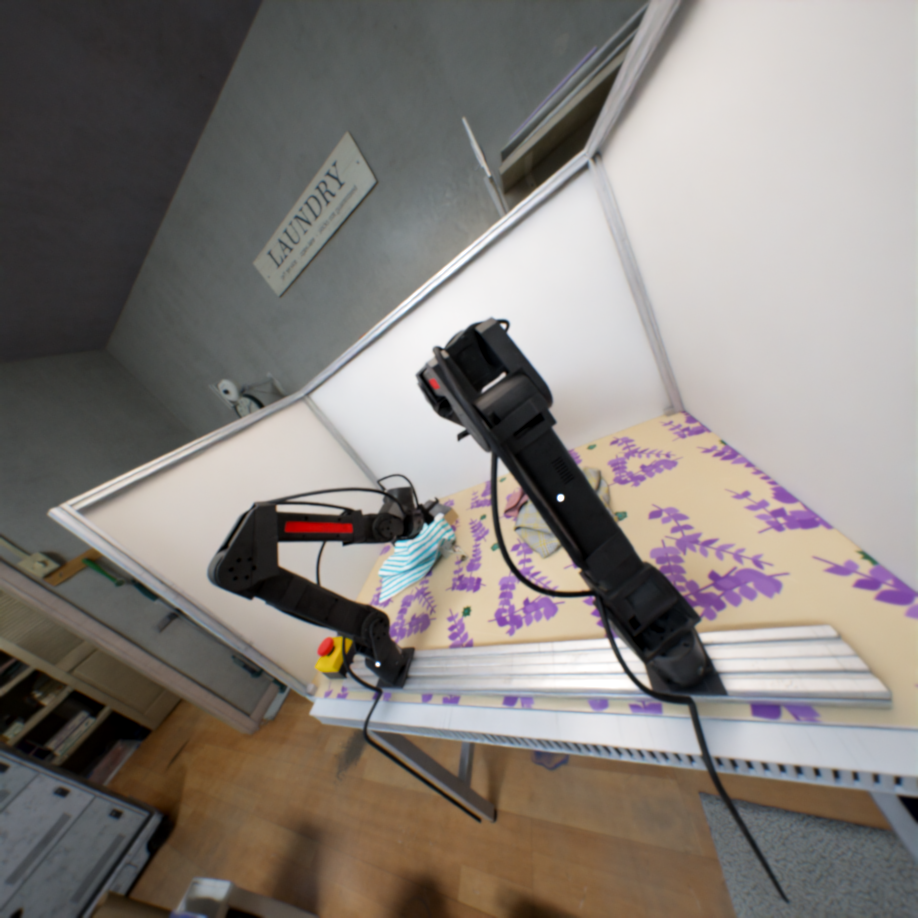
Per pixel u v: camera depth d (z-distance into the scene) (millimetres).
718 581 405
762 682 291
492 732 414
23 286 1352
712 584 406
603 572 293
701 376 555
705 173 318
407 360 866
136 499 575
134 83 994
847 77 177
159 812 1673
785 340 316
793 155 225
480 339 305
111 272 1566
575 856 808
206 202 1393
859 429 278
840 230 217
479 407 279
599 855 787
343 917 970
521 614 534
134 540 551
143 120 1095
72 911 1322
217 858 1367
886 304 211
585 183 580
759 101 231
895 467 261
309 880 1102
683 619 310
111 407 1953
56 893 1309
